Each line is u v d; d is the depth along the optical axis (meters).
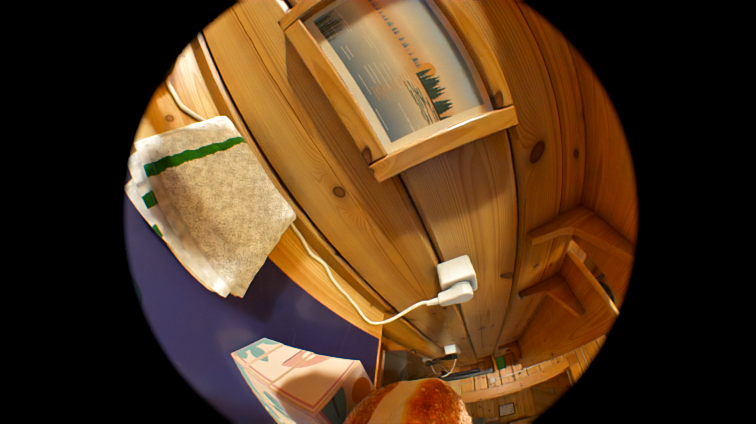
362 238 0.258
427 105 0.143
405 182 0.208
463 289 0.220
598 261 0.128
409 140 0.166
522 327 0.526
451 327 0.452
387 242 0.257
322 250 0.284
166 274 0.055
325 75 0.123
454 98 0.134
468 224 0.225
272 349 0.091
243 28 0.080
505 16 0.062
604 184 0.099
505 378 0.897
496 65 0.095
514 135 0.150
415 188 0.205
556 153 0.143
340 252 0.281
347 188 0.214
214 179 0.107
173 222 0.062
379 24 0.095
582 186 0.153
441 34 0.094
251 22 0.077
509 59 0.097
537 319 0.413
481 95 0.126
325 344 0.182
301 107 0.158
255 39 0.096
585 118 0.094
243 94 0.142
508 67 0.103
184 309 0.059
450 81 0.124
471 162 0.177
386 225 0.240
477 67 0.107
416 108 0.146
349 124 0.152
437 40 0.100
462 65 0.111
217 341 0.072
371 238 0.256
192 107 0.093
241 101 0.148
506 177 0.179
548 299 0.334
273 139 0.181
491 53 0.089
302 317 0.176
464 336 0.523
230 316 0.097
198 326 0.063
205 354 0.054
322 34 0.101
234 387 0.056
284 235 0.211
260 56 0.113
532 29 0.059
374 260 0.283
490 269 0.276
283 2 0.070
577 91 0.082
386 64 0.122
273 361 0.074
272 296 0.154
